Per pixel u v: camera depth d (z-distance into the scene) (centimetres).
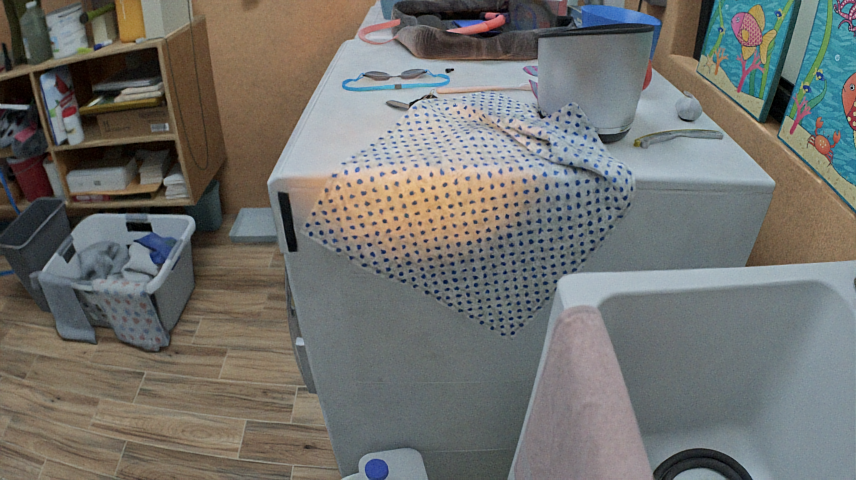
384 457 93.4
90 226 188.4
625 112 67.7
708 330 56.9
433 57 102.5
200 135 192.5
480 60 102.9
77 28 150.6
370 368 84.0
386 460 92.2
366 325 77.9
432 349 81.3
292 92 208.0
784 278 53.8
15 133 166.8
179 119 171.8
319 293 73.9
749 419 67.0
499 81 91.9
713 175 64.6
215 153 209.9
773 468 58.7
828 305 53.1
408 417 92.9
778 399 61.6
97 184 184.5
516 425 95.7
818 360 54.0
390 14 134.3
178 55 165.5
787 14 74.5
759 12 83.7
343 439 98.0
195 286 198.2
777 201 81.1
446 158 64.3
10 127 164.3
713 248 70.8
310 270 71.4
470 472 107.4
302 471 133.4
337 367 83.9
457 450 100.9
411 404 90.4
